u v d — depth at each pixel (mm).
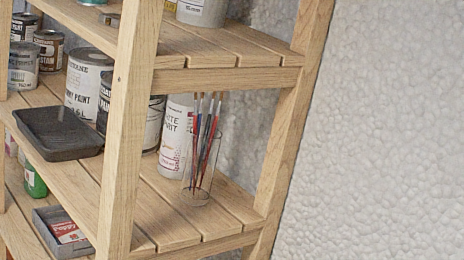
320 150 1037
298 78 997
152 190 1121
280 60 954
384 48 903
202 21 1041
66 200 1014
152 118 1235
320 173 1043
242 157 1217
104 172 851
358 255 990
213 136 1089
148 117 1224
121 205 854
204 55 840
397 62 887
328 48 998
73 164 1153
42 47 1621
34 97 1462
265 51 948
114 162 820
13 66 1453
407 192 897
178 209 1072
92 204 1021
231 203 1136
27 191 1659
